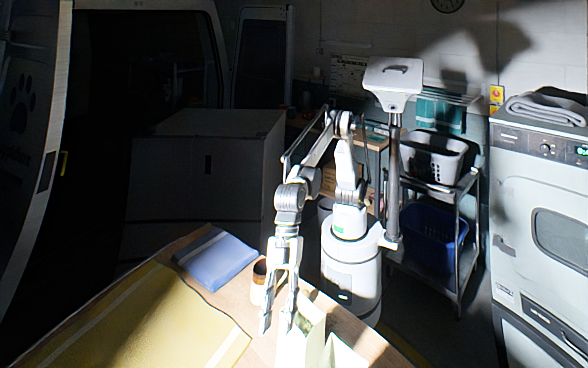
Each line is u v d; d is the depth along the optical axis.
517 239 1.910
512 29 2.671
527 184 1.887
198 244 1.596
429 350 2.158
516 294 1.954
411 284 2.547
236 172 2.441
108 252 2.931
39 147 2.153
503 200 1.951
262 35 3.894
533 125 1.929
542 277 1.853
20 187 2.243
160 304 1.360
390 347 1.198
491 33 2.752
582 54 2.419
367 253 1.573
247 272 1.464
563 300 1.849
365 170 3.364
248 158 2.442
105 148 4.683
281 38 3.720
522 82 2.621
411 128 3.109
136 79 5.400
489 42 2.759
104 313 1.375
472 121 2.816
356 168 1.607
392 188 1.618
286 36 3.697
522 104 2.084
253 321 1.271
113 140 4.869
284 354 1.101
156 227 2.443
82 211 3.474
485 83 2.767
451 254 2.408
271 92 3.771
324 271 1.620
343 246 1.562
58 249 3.060
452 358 2.142
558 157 1.839
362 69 3.400
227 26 4.632
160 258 1.560
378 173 2.730
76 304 2.585
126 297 1.409
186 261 1.506
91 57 6.310
